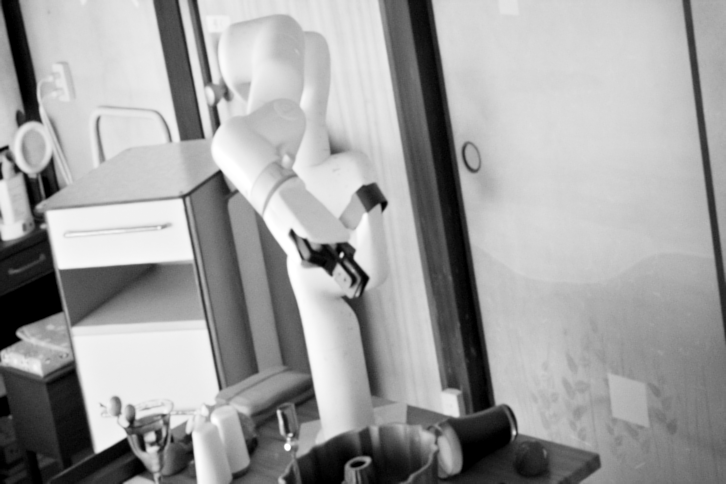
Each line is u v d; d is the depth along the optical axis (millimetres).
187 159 4508
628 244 3920
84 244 4399
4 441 5527
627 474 4123
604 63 3829
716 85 3566
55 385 5139
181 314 4383
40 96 5666
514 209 4173
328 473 2923
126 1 5131
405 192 4398
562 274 4108
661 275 3869
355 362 3104
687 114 3690
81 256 4414
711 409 3865
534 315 4220
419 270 4439
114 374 4470
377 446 2931
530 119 4050
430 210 4317
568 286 4103
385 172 4438
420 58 4214
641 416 4035
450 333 4386
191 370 4361
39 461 5523
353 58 4413
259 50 2893
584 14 3836
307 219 2583
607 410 4116
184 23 4935
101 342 4460
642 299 3933
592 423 4167
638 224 3881
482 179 4231
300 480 2659
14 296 5825
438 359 4451
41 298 5891
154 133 5209
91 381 4508
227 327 4375
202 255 4283
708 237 3737
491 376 4403
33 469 5363
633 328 3979
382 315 4607
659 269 3869
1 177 5670
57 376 5127
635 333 3978
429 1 4203
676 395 3933
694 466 3951
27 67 5654
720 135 3593
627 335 3999
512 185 4156
